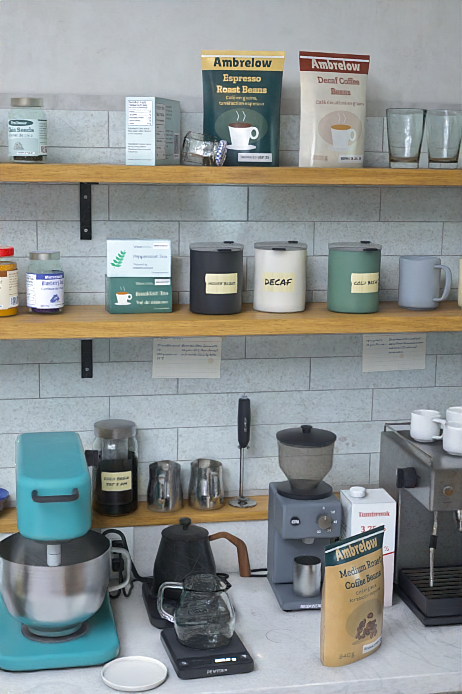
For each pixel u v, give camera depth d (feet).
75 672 6.372
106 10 7.397
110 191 7.588
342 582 6.414
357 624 6.494
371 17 7.760
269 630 6.969
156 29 7.484
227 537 7.345
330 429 8.224
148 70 7.522
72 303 7.674
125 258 7.253
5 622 6.766
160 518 7.714
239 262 7.330
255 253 7.500
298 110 7.753
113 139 7.529
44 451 6.776
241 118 7.194
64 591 6.306
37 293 7.143
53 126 7.435
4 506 7.843
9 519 7.597
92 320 7.010
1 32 7.290
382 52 7.821
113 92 7.502
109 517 7.670
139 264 7.271
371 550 6.619
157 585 7.239
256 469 8.164
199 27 7.538
